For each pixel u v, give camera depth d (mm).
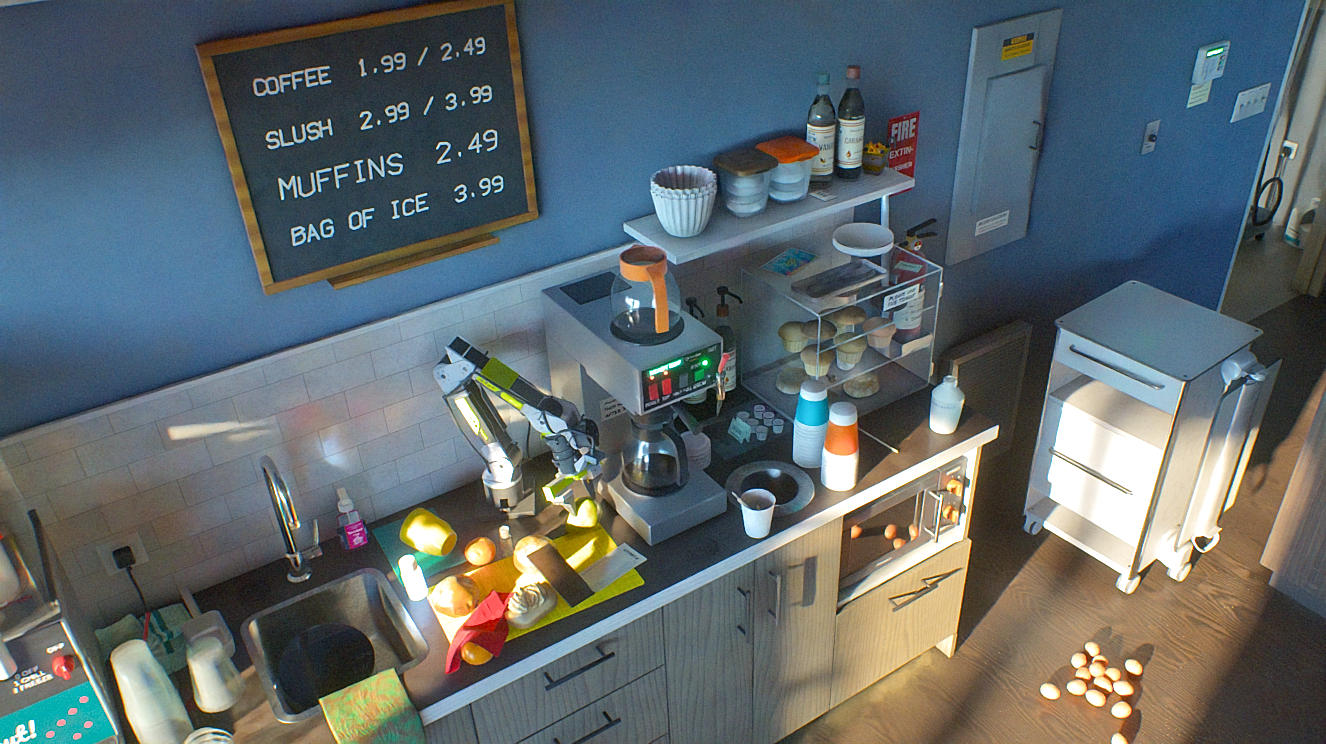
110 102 1804
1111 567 3553
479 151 2218
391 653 2390
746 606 2441
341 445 2354
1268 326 4854
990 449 3863
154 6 1777
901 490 2743
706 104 2516
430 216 2221
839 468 2499
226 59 1861
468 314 2388
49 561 1872
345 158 2062
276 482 2040
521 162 2286
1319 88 5349
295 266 2104
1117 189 3678
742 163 2464
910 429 2739
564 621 2202
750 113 2604
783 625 2637
